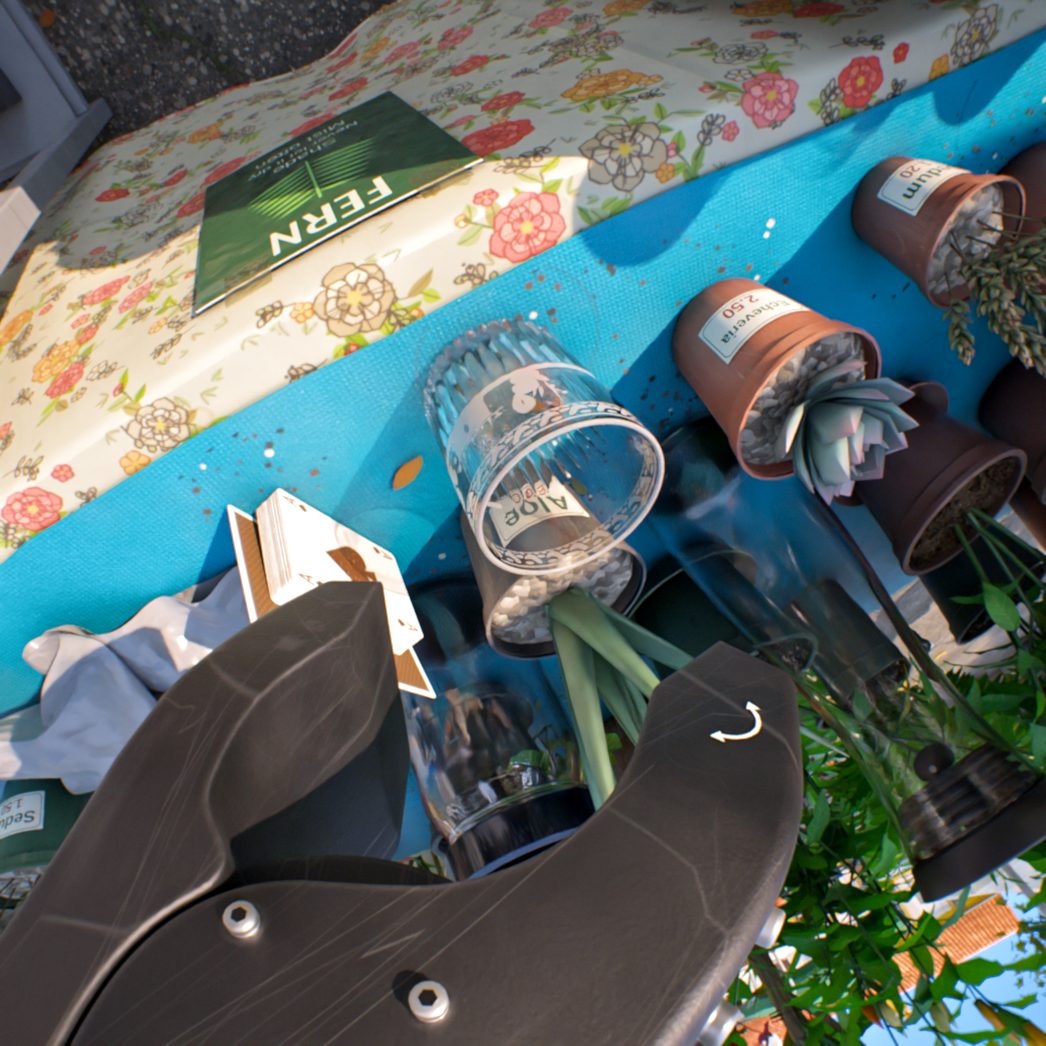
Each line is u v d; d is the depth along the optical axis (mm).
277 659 105
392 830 146
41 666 302
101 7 615
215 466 294
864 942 428
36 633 314
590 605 313
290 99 510
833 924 419
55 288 370
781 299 303
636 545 473
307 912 63
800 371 286
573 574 330
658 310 331
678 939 61
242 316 265
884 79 276
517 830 301
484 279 284
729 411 303
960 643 656
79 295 356
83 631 319
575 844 72
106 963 56
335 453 317
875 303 389
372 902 65
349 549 338
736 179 290
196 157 475
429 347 296
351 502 343
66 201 482
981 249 292
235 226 327
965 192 261
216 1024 52
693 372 331
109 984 54
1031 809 220
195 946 58
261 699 95
